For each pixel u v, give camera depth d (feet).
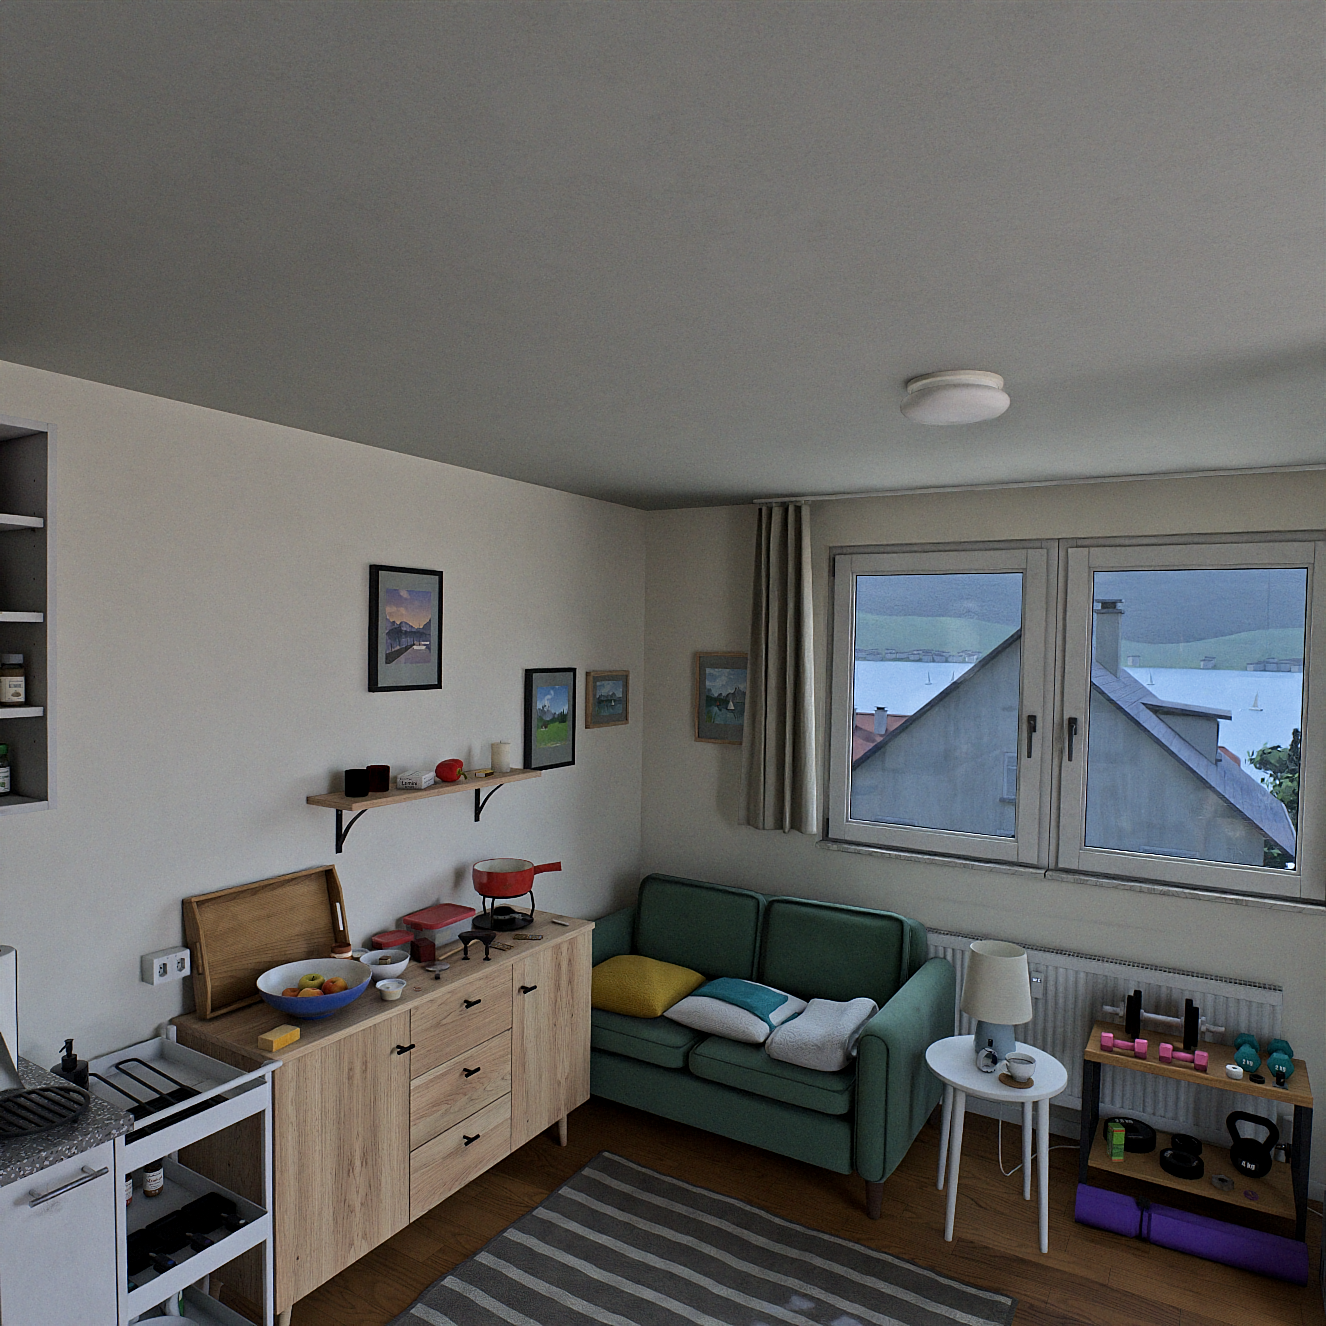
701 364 6.552
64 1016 7.175
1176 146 3.536
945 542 12.011
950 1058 9.648
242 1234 6.845
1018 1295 8.433
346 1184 7.859
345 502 9.351
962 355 6.219
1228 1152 9.953
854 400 7.450
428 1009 8.636
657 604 14.104
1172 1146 10.042
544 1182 10.120
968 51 2.999
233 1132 7.515
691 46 3.008
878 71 3.120
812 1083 9.688
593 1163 10.460
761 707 12.705
